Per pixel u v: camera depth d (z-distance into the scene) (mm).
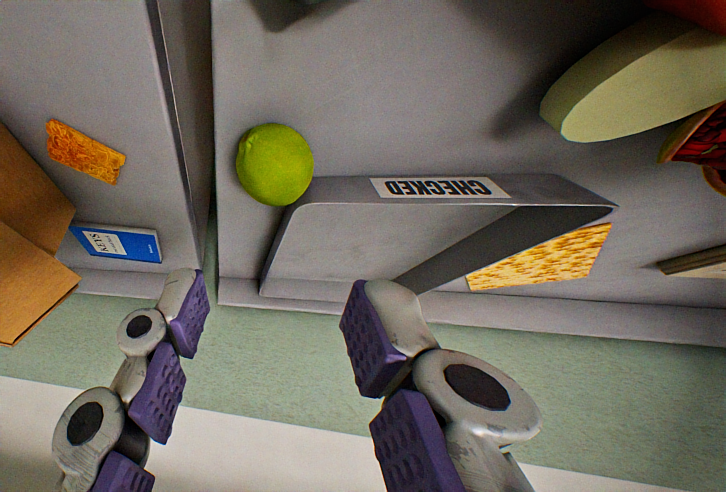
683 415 321
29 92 190
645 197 205
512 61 138
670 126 156
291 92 166
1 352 498
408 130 180
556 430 330
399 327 50
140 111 193
